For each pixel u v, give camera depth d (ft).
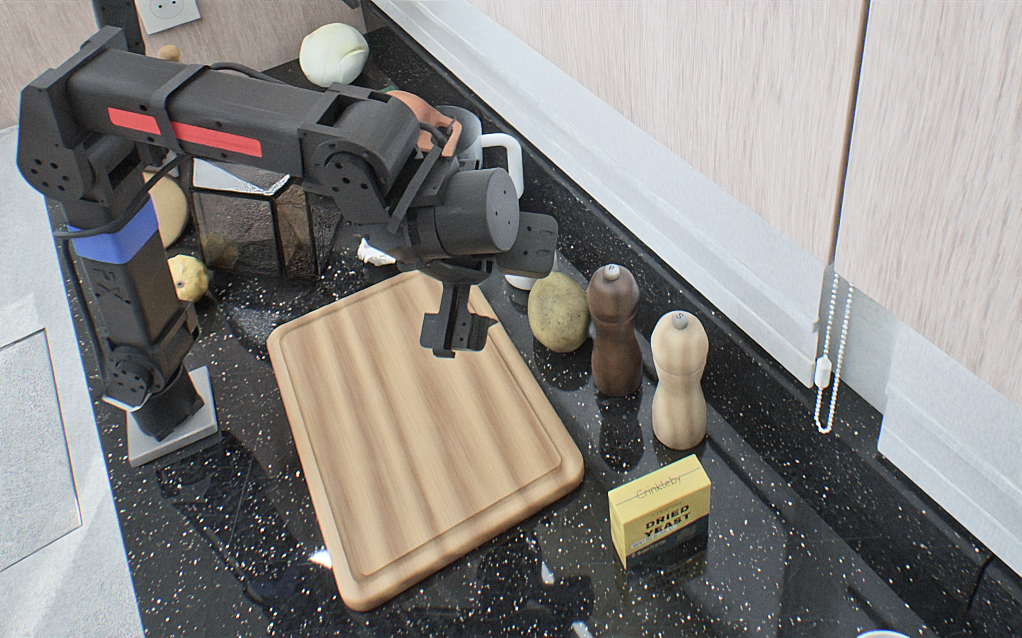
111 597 5.203
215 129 1.980
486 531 2.457
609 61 1.517
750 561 2.390
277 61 4.884
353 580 2.359
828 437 2.501
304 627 2.317
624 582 2.363
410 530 2.468
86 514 5.678
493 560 2.437
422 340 2.342
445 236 1.988
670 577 2.367
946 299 1.033
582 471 2.613
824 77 1.073
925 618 2.239
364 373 2.950
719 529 2.471
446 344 2.257
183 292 3.219
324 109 1.982
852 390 2.581
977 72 0.881
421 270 2.207
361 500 2.556
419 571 2.375
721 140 1.312
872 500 2.427
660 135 1.460
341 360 3.003
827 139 1.109
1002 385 1.006
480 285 3.342
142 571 2.474
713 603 2.303
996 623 2.159
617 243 3.242
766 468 2.621
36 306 7.322
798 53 1.098
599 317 2.685
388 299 3.234
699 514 2.403
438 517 2.496
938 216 0.996
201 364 3.099
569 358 3.018
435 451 2.679
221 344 3.172
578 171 3.400
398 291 3.265
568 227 3.590
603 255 3.391
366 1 5.015
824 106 1.092
